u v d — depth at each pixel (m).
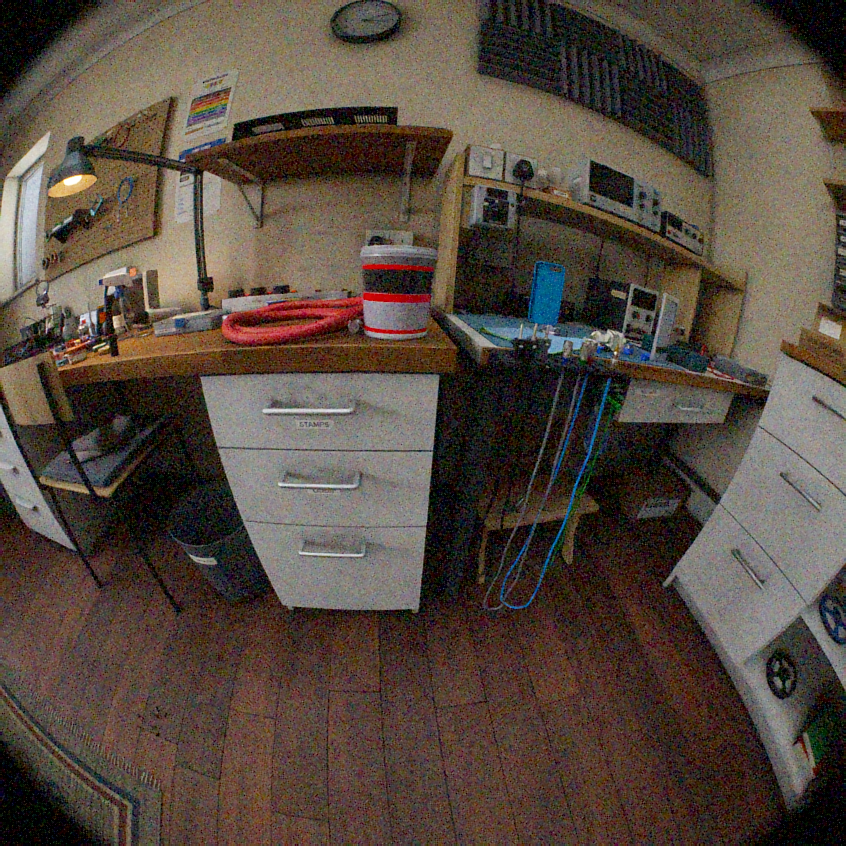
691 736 0.301
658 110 0.577
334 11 0.364
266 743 0.368
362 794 0.305
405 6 0.386
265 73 0.481
